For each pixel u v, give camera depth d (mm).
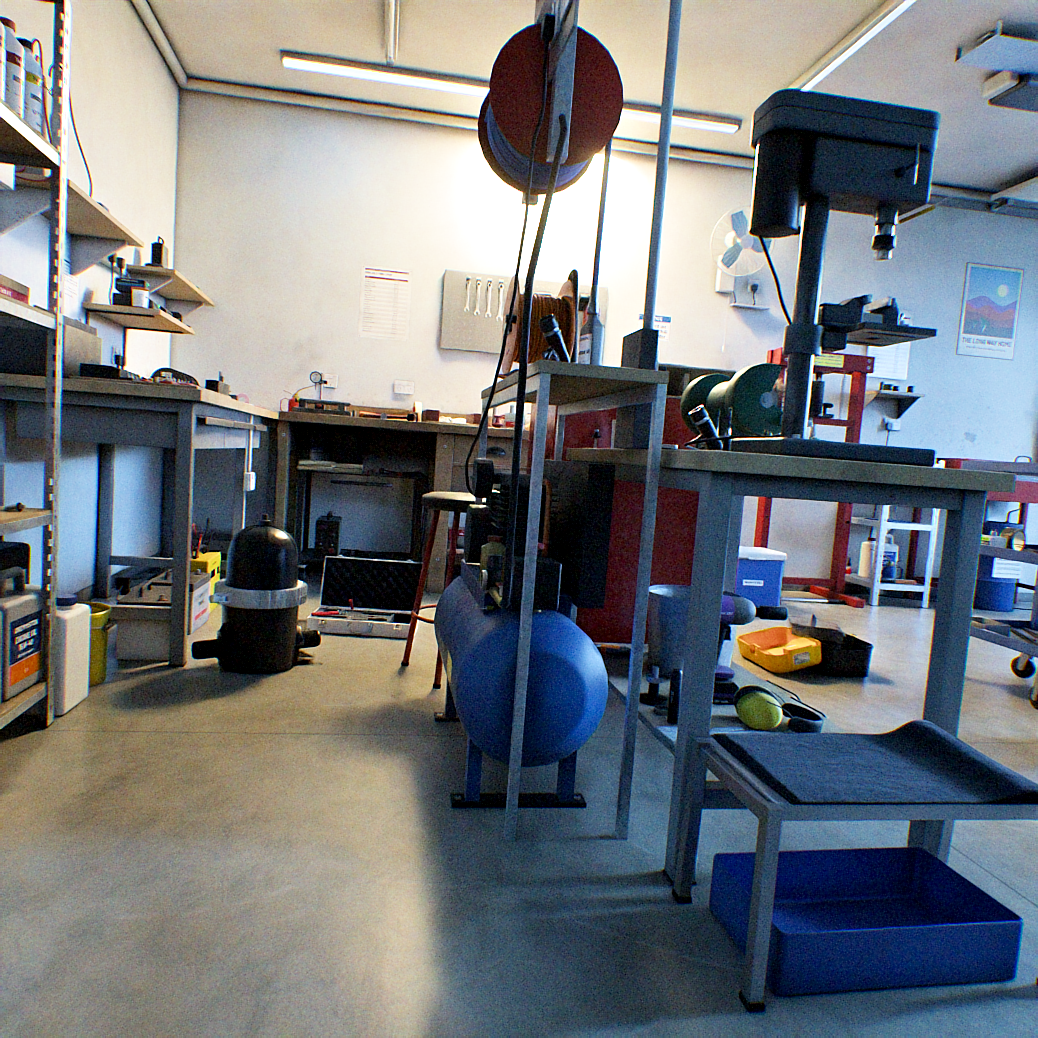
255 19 3679
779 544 5190
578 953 1229
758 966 1122
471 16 3520
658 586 2291
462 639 1729
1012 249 5256
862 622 4267
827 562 5258
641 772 1969
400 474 4224
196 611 3030
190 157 4402
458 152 4629
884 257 1547
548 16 1654
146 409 2486
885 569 4993
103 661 2349
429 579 4186
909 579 5254
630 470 1849
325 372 4627
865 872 1439
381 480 4739
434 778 1843
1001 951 1227
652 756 2082
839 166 1468
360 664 2749
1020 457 5414
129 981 1095
